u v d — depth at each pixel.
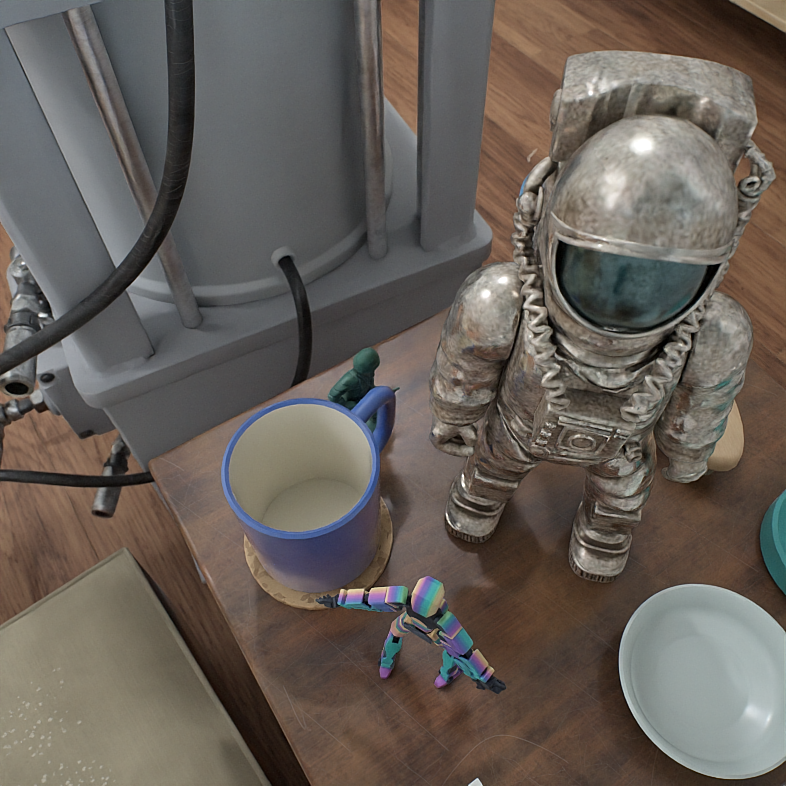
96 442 1.212
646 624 0.431
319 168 0.653
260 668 0.435
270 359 0.759
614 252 0.239
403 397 0.538
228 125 0.572
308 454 0.464
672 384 0.308
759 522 0.481
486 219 1.481
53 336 0.601
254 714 0.981
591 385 0.308
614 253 0.240
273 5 0.516
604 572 0.450
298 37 0.547
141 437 0.760
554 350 0.294
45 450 1.205
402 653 0.439
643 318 0.263
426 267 0.752
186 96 0.446
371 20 0.548
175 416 0.760
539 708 0.421
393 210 0.797
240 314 0.721
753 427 0.520
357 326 0.783
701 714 0.411
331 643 0.442
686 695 0.417
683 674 0.423
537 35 1.834
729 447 0.471
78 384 0.678
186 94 0.445
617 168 0.234
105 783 0.612
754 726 0.405
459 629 0.337
